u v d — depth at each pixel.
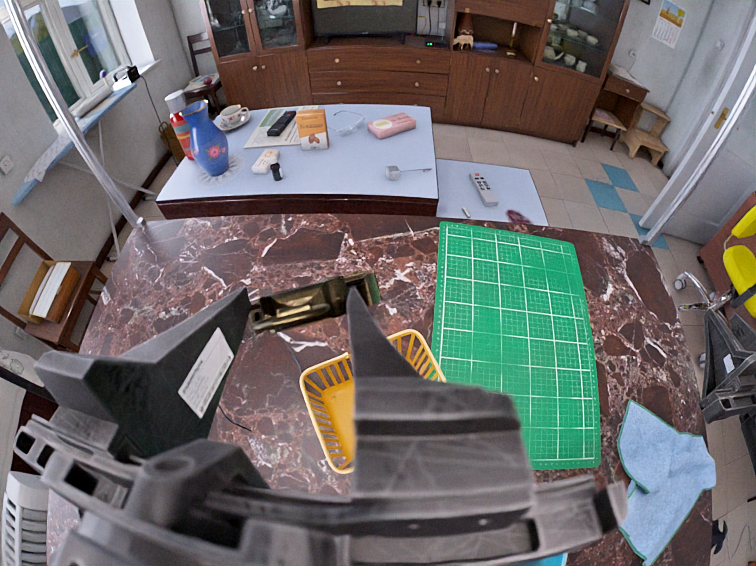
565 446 0.399
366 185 0.847
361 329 0.093
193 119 0.711
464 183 1.075
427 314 0.524
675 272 1.539
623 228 1.722
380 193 0.829
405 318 0.521
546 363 0.471
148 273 0.580
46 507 0.479
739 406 0.108
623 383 0.444
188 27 1.786
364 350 0.083
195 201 0.869
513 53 1.738
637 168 2.128
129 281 0.571
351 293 0.117
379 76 1.926
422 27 1.886
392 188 0.839
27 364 0.713
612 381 0.448
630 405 0.420
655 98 1.862
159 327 0.514
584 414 0.422
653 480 0.325
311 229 0.624
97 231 1.564
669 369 0.447
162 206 0.883
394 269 0.571
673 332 0.486
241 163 0.925
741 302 0.860
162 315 0.527
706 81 1.291
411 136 0.978
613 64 1.622
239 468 0.057
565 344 0.486
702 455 0.340
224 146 0.828
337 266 0.576
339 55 1.795
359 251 0.593
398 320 0.520
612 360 0.467
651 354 0.466
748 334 0.148
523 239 0.604
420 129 1.003
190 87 2.010
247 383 0.465
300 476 0.395
